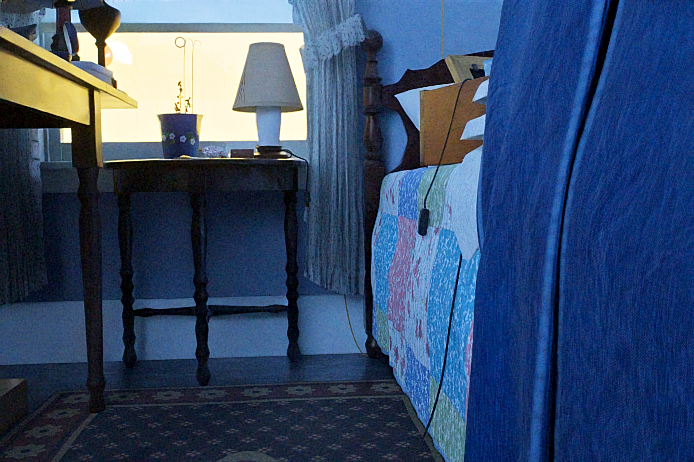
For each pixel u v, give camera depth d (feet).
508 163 1.813
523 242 1.655
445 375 3.448
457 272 3.241
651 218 1.087
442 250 3.726
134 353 6.794
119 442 4.730
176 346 7.102
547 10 1.746
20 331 6.975
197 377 6.091
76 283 7.039
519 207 1.706
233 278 7.155
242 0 7.159
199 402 5.581
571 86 1.519
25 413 5.397
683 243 0.991
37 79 4.085
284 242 7.171
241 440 4.730
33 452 4.571
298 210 7.161
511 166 1.792
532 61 1.785
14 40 3.583
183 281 7.118
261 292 7.186
